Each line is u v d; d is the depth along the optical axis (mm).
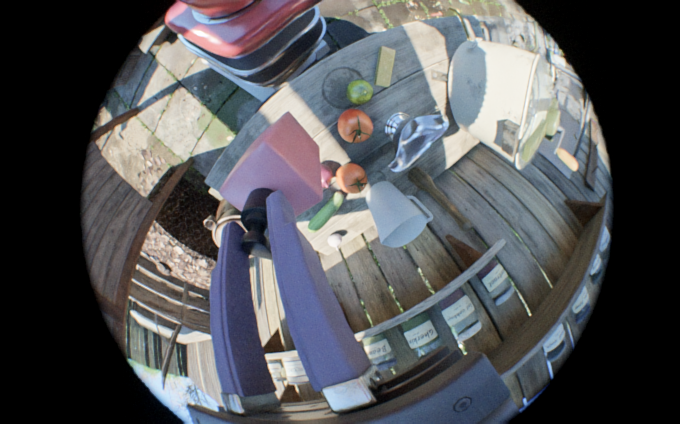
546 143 338
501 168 500
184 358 1188
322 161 434
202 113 682
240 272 85
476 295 410
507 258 361
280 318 746
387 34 233
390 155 493
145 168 603
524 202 384
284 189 134
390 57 272
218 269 73
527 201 375
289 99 298
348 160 459
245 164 114
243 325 59
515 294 284
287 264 64
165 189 534
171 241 604
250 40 155
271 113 304
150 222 380
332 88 311
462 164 630
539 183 350
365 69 296
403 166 396
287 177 129
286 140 140
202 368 823
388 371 375
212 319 51
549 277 207
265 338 703
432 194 484
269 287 899
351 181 415
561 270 173
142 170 587
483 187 527
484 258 279
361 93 291
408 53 278
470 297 385
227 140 895
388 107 382
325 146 408
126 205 251
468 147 585
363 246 716
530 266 285
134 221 287
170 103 484
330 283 704
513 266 333
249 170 117
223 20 87
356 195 558
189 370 964
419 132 411
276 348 574
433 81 348
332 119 365
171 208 676
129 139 356
